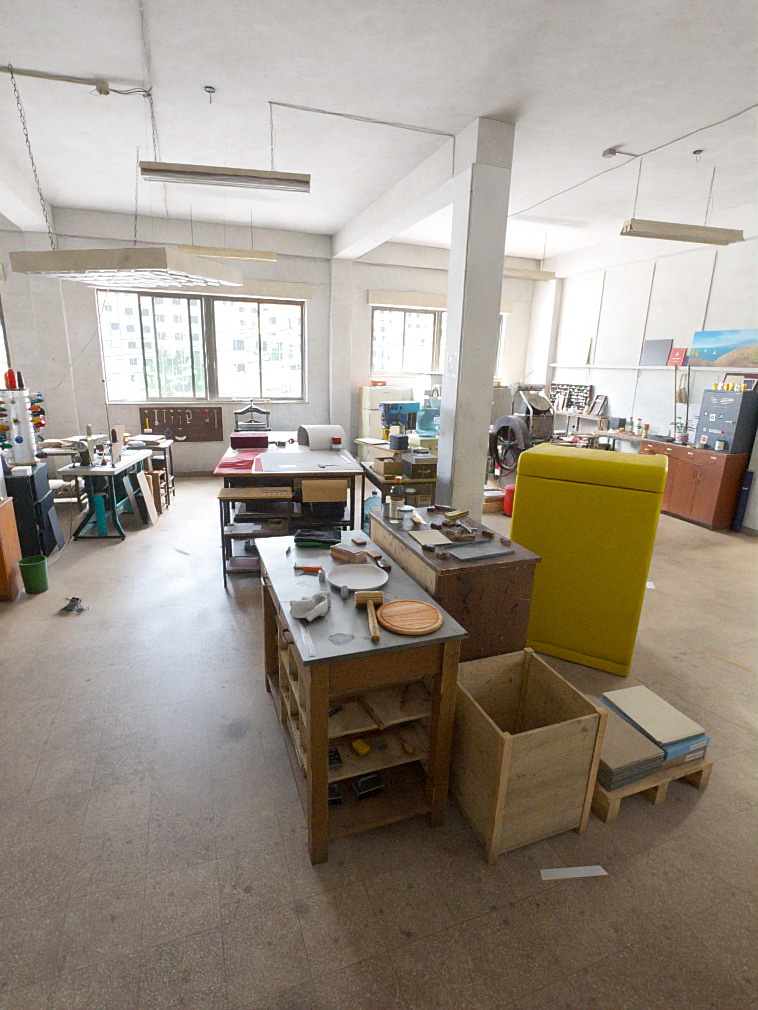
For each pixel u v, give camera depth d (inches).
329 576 87.15
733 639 139.96
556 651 128.43
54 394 275.97
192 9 107.66
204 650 128.39
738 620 150.86
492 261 165.88
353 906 68.36
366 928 65.66
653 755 83.60
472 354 172.30
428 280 335.50
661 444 256.90
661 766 84.69
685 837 79.59
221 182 148.54
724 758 96.31
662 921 67.09
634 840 78.98
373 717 74.64
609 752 84.02
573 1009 57.44
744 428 227.09
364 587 83.55
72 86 139.68
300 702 77.76
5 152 186.31
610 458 119.44
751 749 98.73
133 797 84.52
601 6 103.24
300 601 75.46
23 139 174.83
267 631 108.82
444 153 172.80
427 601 80.04
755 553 207.88
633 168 187.59
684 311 260.81
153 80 136.26
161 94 143.62
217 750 95.49
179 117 157.48
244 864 73.74
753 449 227.66
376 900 69.22
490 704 90.64
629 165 184.97
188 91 141.78
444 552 87.41
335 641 67.85
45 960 60.69
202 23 112.27
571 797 76.97
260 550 99.61
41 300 262.73
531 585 90.60
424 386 343.03
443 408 186.37
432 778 78.17
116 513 201.06
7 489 167.88
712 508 233.98
